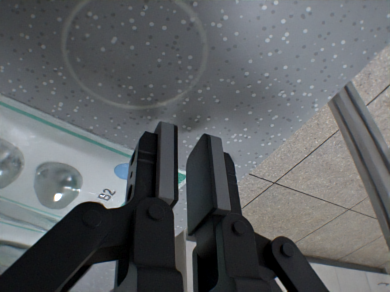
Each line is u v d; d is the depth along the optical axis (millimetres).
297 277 102
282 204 1906
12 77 127
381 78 1232
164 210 99
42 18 109
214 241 107
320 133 1464
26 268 71
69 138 154
